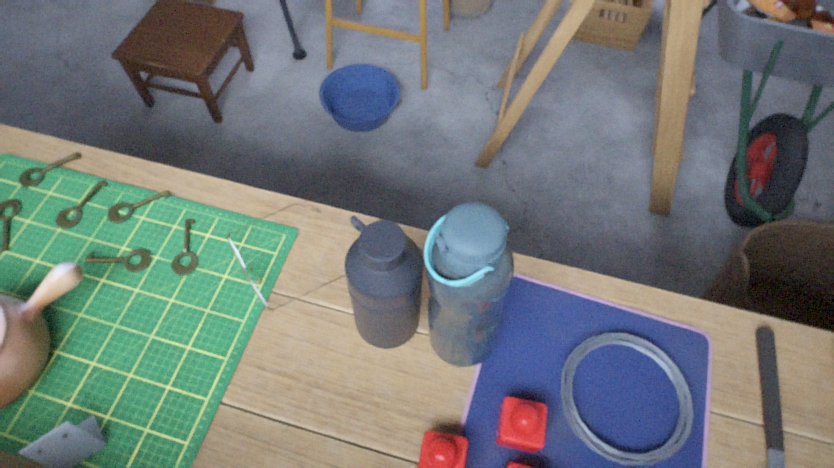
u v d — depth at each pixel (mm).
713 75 2165
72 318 640
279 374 614
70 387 597
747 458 578
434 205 1801
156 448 567
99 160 767
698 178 1888
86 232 702
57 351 618
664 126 1501
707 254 1727
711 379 619
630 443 580
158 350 622
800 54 1500
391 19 2294
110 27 2232
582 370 621
